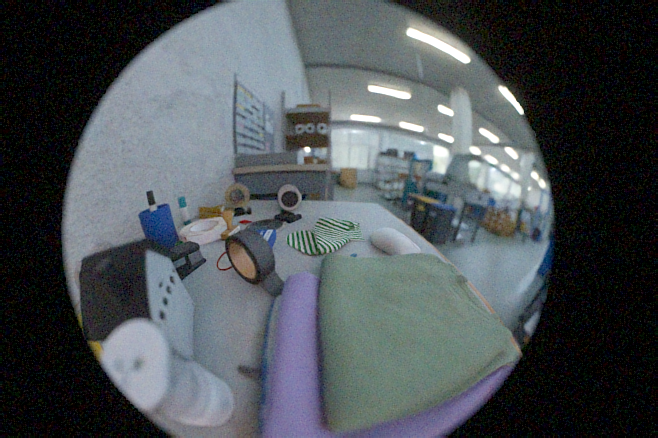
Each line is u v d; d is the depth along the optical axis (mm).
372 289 139
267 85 941
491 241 1700
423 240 310
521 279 655
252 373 84
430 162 2411
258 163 699
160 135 269
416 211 2113
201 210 455
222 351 103
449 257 1417
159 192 320
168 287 98
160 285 86
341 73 2892
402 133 7670
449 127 4498
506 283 746
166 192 348
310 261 247
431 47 855
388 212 523
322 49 1879
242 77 580
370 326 97
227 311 148
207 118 453
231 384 76
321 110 1387
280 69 1133
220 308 151
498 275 905
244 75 590
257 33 470
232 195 759
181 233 291
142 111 170
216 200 625
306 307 125
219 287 182
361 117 6461
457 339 65
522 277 669
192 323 121
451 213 1506
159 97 201
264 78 850
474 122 2846
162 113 242
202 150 481
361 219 443
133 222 237
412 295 124
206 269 216
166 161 323
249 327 133
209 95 410
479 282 927
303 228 377
